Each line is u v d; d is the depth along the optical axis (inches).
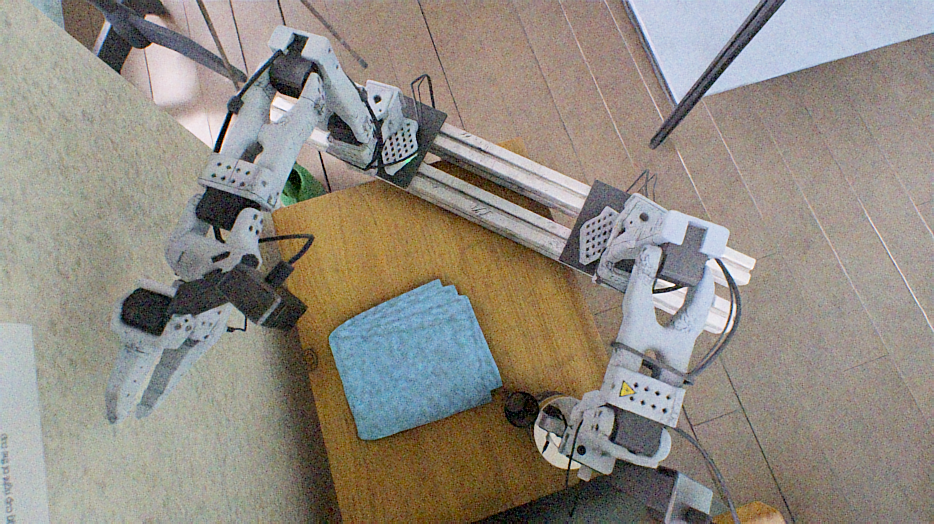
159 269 16.47
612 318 49.31
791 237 51.71
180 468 14.30
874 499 45.07
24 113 12.71
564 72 56.83
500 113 55.35
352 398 21.12
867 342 48.86
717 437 46.39
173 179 19.38
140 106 18.66
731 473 45.57
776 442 46.31
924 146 54.62
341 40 51.77
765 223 52.20
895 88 56.56
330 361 22.70
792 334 49.01
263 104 13.73
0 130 11.78
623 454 12.60
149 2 55.23
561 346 22.96
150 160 18.12
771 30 47.92
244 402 19.30
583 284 50.21
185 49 51.18
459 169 25.30
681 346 12.01
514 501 21.20
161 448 13.78
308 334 23.02
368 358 21.51
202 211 12.32
